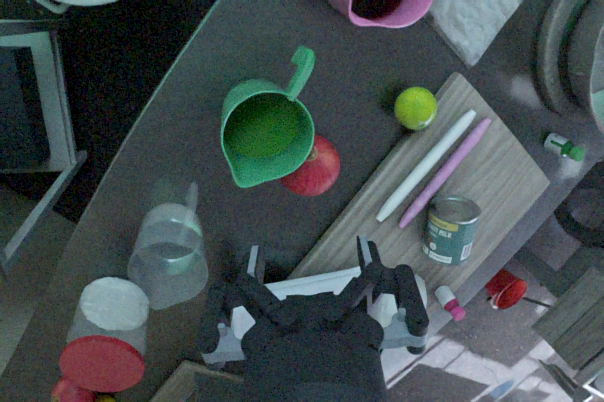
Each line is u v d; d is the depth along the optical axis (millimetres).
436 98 472
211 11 368
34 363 526
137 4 984
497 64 482
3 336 731
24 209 1073
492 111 494
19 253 654
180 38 1064
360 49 428
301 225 526
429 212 517
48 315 490
